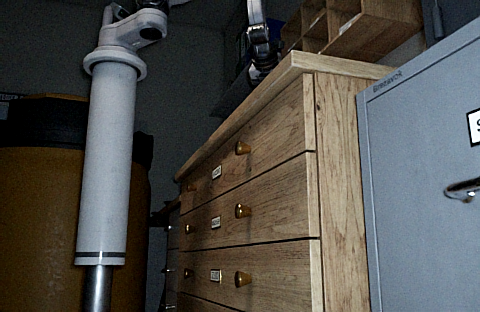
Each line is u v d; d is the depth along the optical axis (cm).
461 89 45.5
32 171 189.8
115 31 111.6
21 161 191.6
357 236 65.6
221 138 108.6
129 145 107.7
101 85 107.5
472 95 44.0
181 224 157.6
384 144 57.1
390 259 54.1
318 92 69.7
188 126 357.4
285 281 69.9
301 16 175.5
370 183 59.3
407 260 51.1
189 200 147.5
